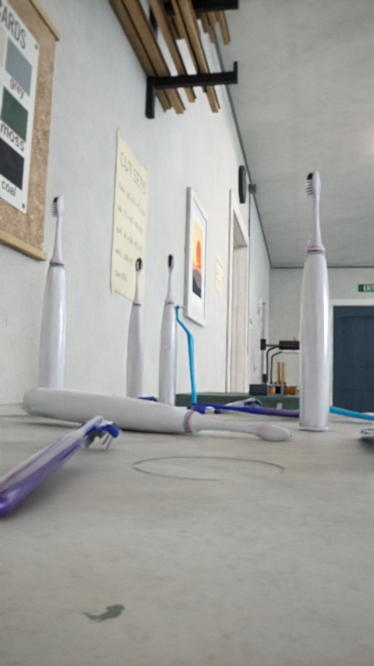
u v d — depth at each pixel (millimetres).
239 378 4615
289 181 4896
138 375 920
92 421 317
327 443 406
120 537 148
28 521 161
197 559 131
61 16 1064
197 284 2445
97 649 85
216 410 750
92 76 1231
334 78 3205
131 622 95
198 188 2525
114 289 1394
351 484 237
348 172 4640
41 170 970
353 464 298
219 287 3196
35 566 122
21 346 934
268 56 3009
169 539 147
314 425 510
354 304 7954
